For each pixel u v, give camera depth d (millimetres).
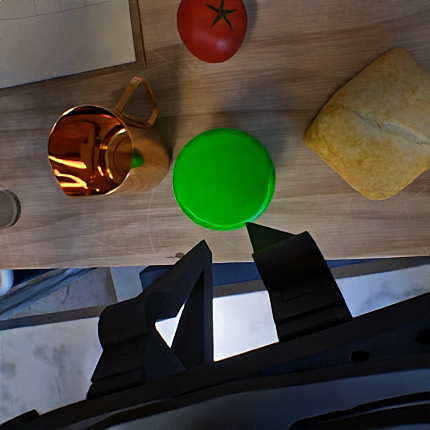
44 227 365
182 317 147
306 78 311
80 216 358
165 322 413
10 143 361
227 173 224
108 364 100
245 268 982
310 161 318
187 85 327
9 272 460
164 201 343
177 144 335
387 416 61
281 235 126
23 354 448
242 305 397
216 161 224
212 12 265
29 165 360
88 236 359
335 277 384
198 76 325
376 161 277
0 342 451
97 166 332
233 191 224
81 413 88
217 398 58
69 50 336
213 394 59
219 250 340
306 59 309
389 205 312
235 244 337
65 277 867
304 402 58
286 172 323
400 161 273
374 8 297
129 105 338
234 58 319
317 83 310
